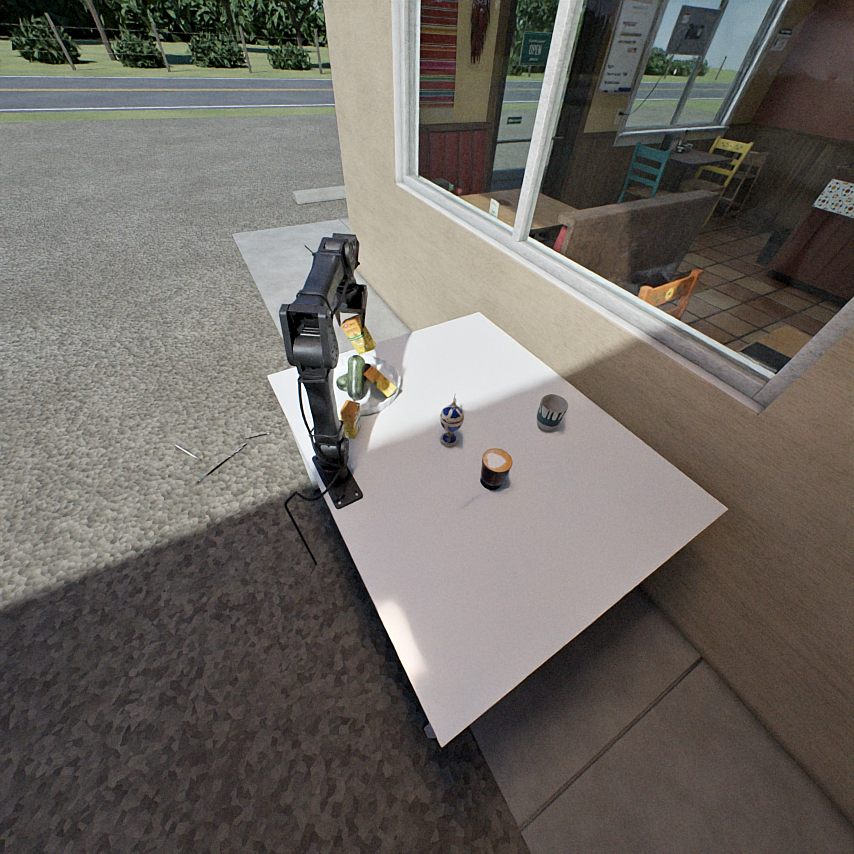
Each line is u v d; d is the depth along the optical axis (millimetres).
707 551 1169
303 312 640
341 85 2309
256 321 2697
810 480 865
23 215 3851
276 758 1105
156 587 1418
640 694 1253
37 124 6806
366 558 813
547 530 880
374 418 1105
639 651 1341
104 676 1222
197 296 2900
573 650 1334
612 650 1340
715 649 1274
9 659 1242
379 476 963
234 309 2795
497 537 861
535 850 1002
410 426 1090
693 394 1037
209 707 1179
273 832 1004
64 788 1043
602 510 924
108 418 1993
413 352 1340
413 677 668
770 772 1132
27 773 1060
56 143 5928
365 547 830
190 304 2815
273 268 3280
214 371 2296
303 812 1032
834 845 1033
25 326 2528
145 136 6541
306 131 7482
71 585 1409
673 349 1093
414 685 660
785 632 1040
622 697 1245
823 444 820
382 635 1341
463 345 1384
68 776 1059
